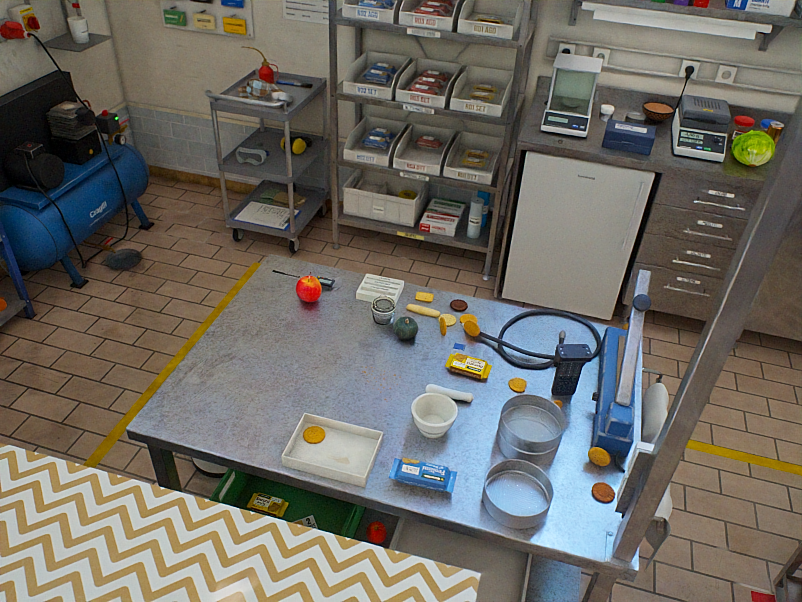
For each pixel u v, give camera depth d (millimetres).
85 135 3387
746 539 2419
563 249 3161
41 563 1333
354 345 1879
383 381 1773
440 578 1349
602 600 1503
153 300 3350
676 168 2771
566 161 2905
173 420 1634
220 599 1293
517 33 2947
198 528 1412
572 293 3289
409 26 2955
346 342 1888
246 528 1418
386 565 1366
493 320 1995
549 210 3064
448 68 3376
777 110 3081
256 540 1397
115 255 3634
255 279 2102
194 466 2557
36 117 3264
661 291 3144
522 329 1968
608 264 3139
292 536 1408
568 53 3135
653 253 3042
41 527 1396
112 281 3457
